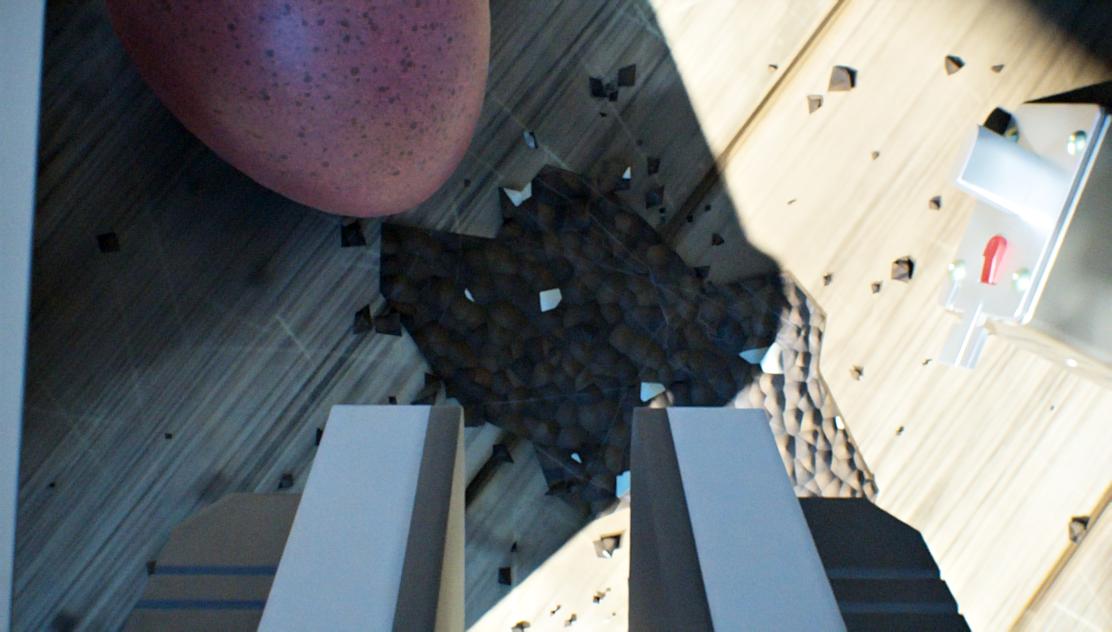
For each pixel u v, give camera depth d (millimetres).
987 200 394
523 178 377
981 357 417
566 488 384
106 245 349
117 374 354
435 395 372
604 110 382
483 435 379
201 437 360
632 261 383
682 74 387
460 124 326
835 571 95
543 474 385
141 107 351
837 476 403
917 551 97
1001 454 421
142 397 356
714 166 399
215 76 307
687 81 387
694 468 96
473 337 373
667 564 84
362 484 94
